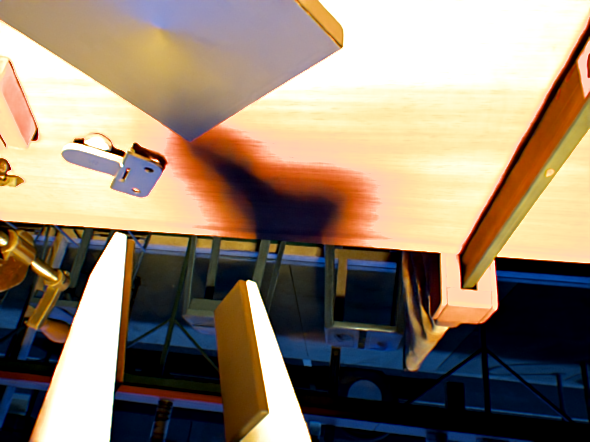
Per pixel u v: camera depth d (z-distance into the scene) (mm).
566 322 3659
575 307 3369
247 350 90
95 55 279
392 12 250
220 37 256
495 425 1892
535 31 250
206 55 268
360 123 331
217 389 2050
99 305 74
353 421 1950
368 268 2847
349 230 474
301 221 469
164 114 319
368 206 428
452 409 1938
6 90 318
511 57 266
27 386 2309
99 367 65
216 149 379
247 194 436
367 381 5942
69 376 63
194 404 2116
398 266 2314
